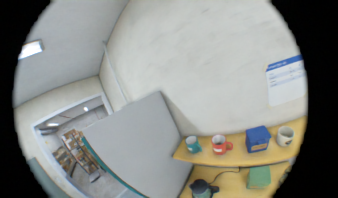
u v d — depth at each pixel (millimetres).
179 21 305
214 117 407
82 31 412
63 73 665
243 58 217
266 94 186
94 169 1860
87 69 1030
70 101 921
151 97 487
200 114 458
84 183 1174
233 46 224
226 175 363
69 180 438
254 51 169
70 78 875
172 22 327
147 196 253
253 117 256
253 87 227
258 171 164
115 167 232
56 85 699
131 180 249
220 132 408
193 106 468
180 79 454
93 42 643
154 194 283
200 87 401
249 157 173
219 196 236
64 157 1848
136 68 636
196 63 364
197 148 385
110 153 243
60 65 522
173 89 508
